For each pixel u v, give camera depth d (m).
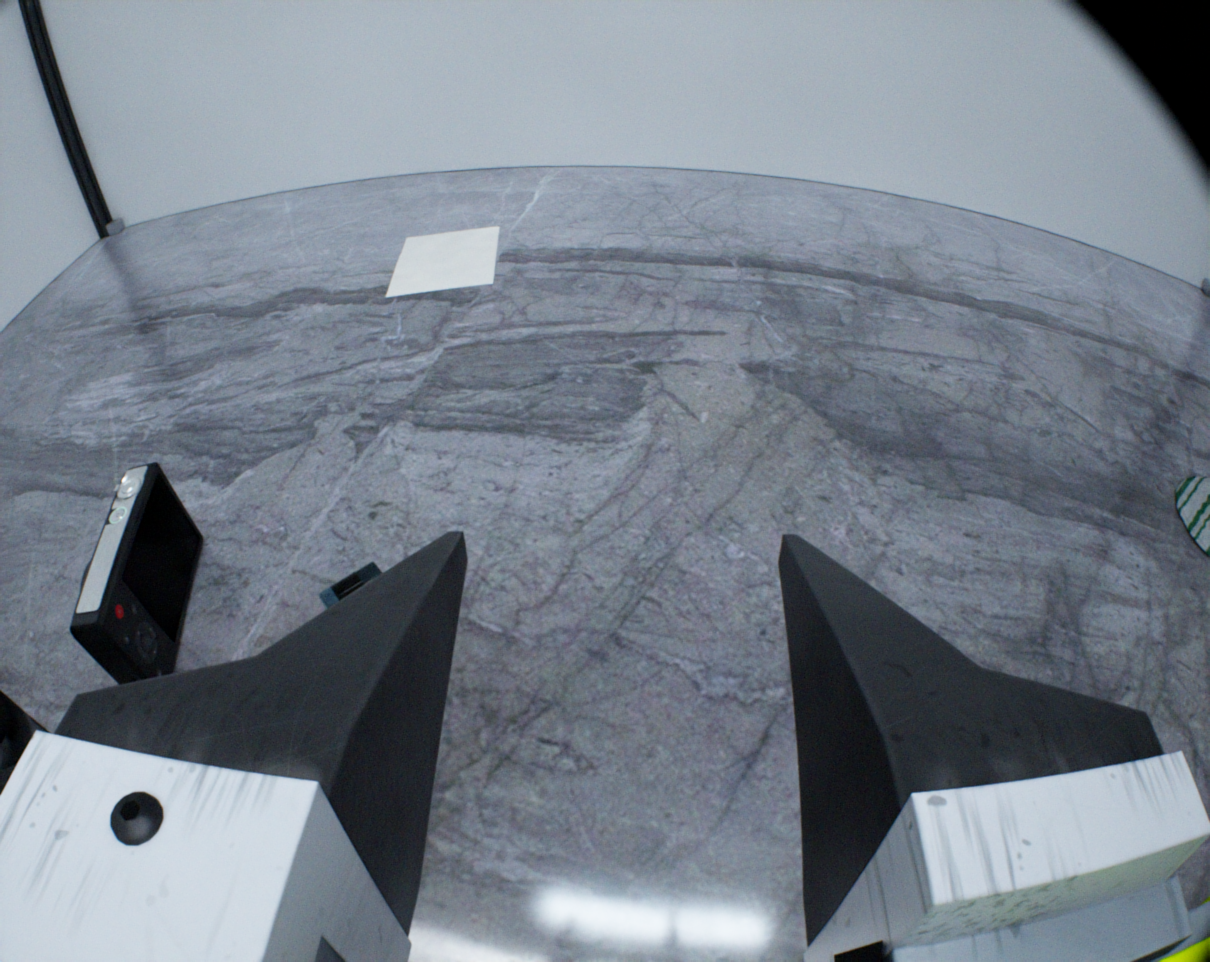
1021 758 0.055
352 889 0.065
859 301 0.428
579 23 0.497
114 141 0.648
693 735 0.257
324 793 0.061
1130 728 0.054
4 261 0.604
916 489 0.318
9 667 0.312
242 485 0.374
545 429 0.371
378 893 0.072
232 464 0.387
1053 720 0.058
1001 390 0.360
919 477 0.323
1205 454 0.309
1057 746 0.055
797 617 0.098
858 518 0.311
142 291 0.587
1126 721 0.055
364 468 0.369
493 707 0.274
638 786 0.247
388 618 0.088
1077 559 0.278
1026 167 0.470
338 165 0.663
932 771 0.056
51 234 0.667
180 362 0.476
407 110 0.600
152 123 0.628
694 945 0.207
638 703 0.268
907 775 0.056
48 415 0.470
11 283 0.626
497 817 0.245
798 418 0.358
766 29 0.460
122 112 0.613
